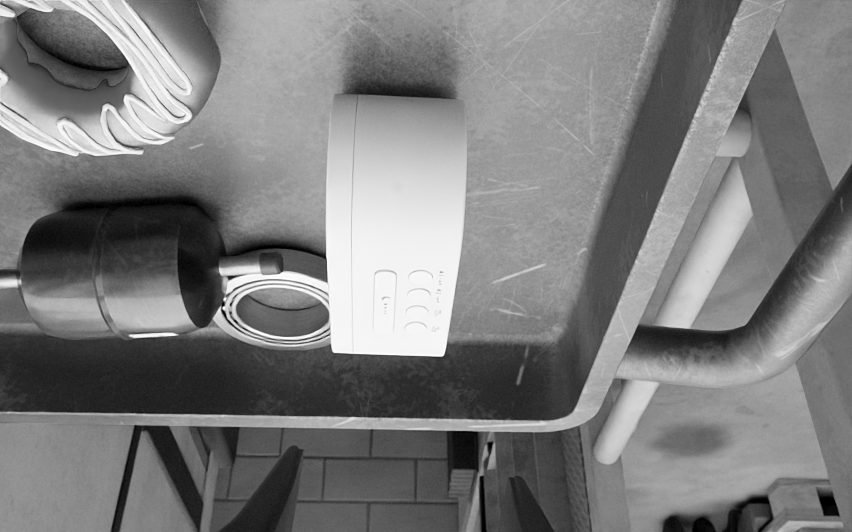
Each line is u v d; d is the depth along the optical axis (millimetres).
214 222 438
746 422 2492
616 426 1245
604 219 430
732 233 872
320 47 348
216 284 411
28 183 414
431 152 320
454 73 359
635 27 340
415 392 509
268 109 375
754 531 2865
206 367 511
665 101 338
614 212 412
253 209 430
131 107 330
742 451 2656
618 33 343
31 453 1413
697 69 302
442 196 319
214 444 2777
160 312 393
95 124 336
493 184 416
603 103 373
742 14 268
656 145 348
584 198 424
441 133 323
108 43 346
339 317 368
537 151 397
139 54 307
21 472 1377
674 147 325
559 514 1497
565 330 518
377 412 500
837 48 1386
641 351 472
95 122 335
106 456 1781
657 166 346
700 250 908
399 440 3840
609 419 1256
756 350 450
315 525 3598
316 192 420
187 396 500
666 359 470
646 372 475
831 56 1399
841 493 600
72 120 334
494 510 2324
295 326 496
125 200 424
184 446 2444
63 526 1560
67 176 410
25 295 394
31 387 498
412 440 3843
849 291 395
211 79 328
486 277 479
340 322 371
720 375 467
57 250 391
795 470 2776
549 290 490
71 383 501
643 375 477
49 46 347
